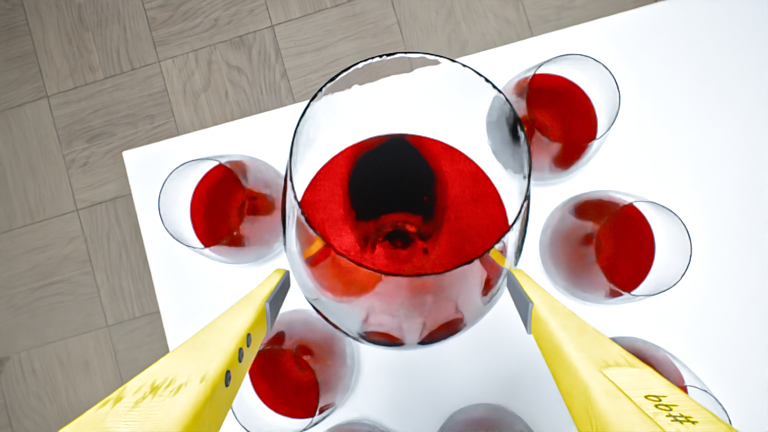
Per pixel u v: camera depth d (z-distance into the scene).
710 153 0.462
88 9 1.318
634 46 0.469
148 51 1.305
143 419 0.085
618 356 0.105
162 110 1.296
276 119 0.485
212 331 0.118
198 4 1.302
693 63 0.466
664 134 0.465
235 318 0.125
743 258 0.457
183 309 0.483
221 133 0.488
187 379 0.097
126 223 1.290
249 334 0.121
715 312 0.456
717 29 0.466
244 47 1.291
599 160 0.467
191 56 1.298
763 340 0.453
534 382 0.462
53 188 1.304
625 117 0.467
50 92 1.315
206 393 0.096
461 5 1.265
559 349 0.113
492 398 0.464
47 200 1.304
